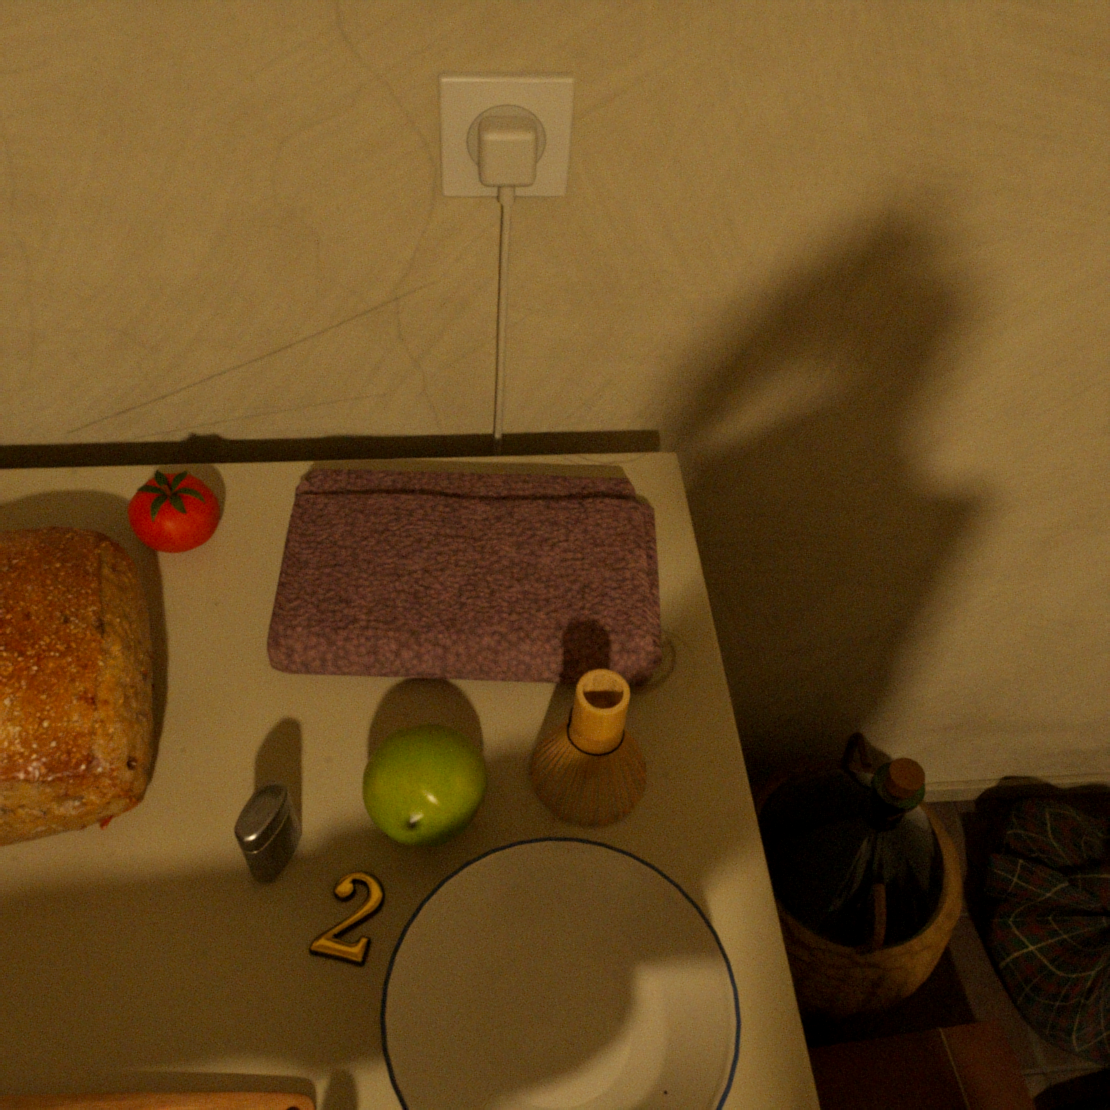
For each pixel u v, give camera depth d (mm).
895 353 879
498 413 861
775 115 701
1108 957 1307
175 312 785
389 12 628
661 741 665
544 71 664
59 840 606
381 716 665
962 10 657
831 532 1063
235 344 813
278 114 672
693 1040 533
